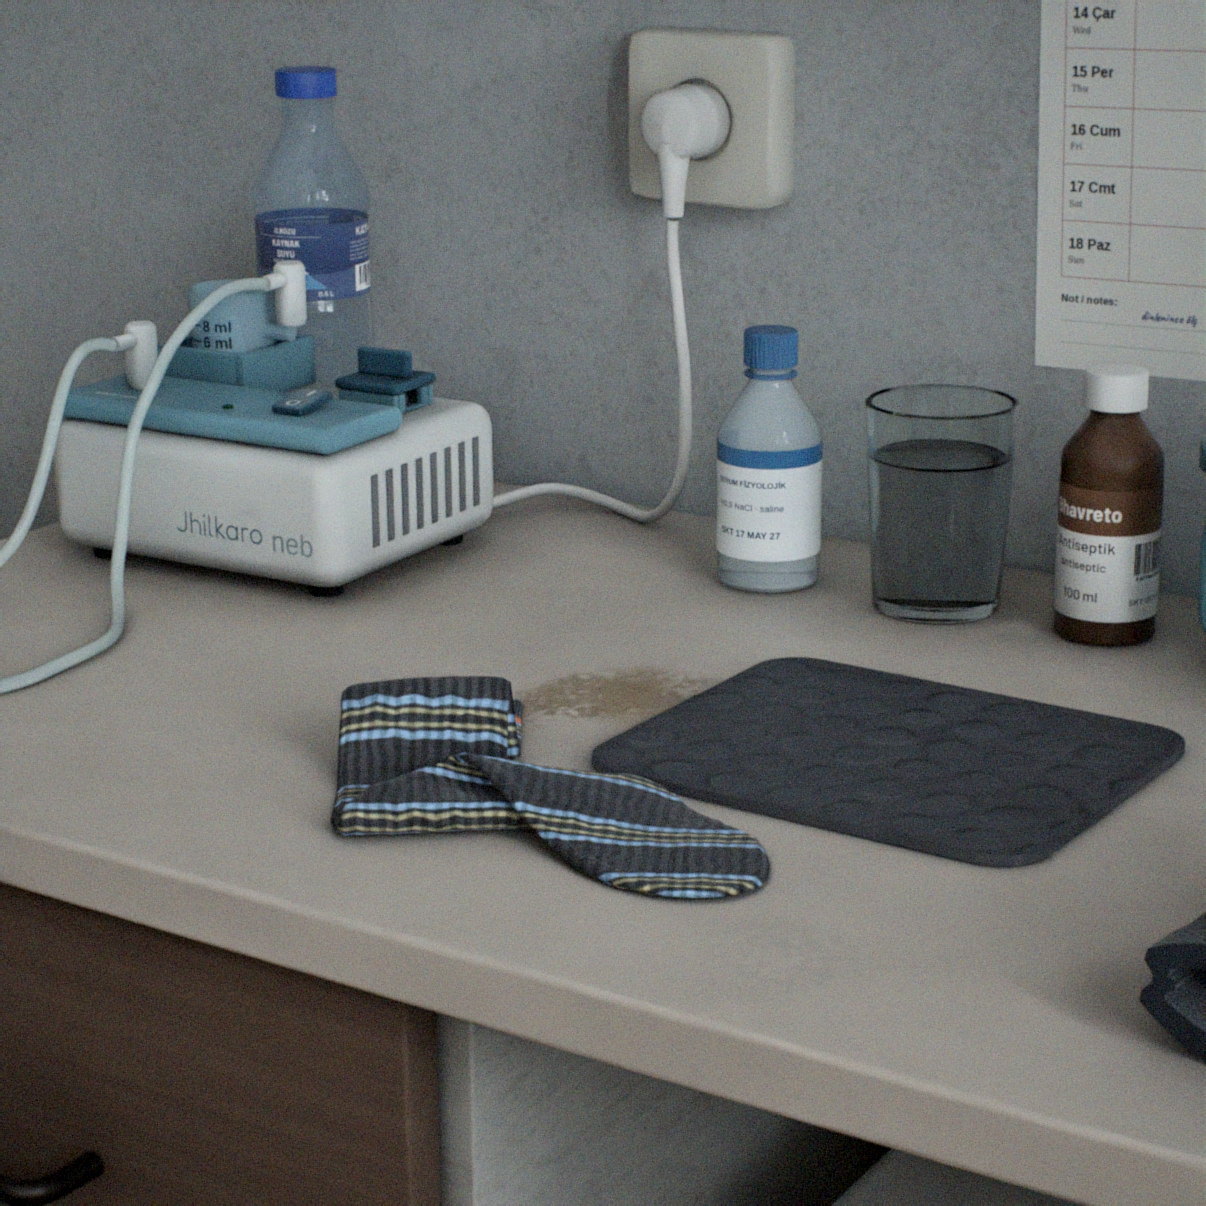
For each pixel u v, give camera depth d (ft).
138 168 5.166
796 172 4.374
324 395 4.133
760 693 3.636
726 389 4.552
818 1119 2.673
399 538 4.176
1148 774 3.342
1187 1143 2.477
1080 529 3.827
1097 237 4.111
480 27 4.646
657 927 2.944
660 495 4.681
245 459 4.080
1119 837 3.182
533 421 4.793
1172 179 4.021
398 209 4.843
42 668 3.805
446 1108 3.099
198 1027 3.191
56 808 3.292
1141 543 3.821
